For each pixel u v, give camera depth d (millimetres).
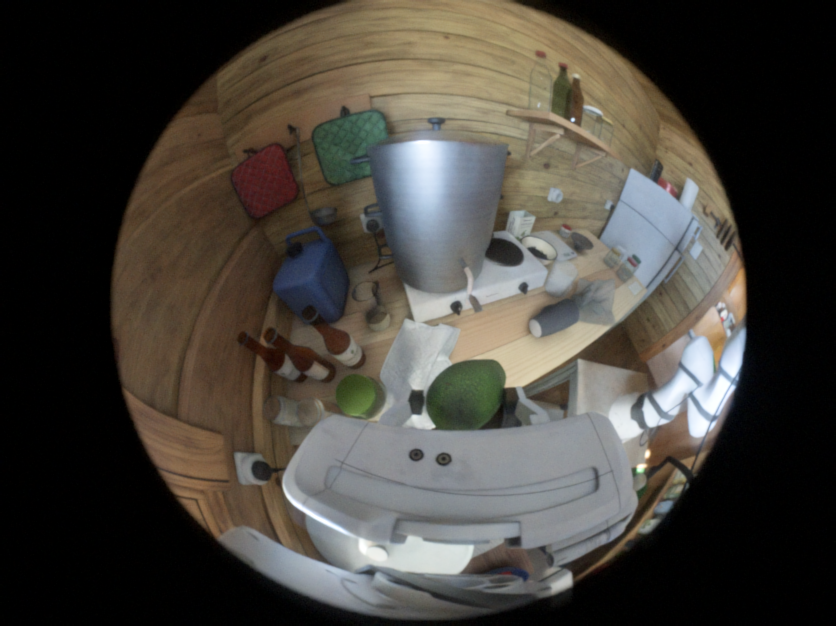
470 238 326
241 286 307
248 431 195
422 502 51
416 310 458
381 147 202
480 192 251
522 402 109
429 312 477
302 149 297
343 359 364
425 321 510
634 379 363
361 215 516
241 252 311
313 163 344
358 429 93
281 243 487
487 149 194
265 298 406
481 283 486
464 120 354
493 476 58
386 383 394
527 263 535
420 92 263
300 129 240
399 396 386
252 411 240
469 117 347
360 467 68
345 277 575
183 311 121
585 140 306
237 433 164
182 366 100
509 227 691
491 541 191
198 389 118
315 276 387
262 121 167
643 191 469
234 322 265
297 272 378
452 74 219
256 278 374
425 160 201
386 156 211
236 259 291
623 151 389
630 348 1179
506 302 537
